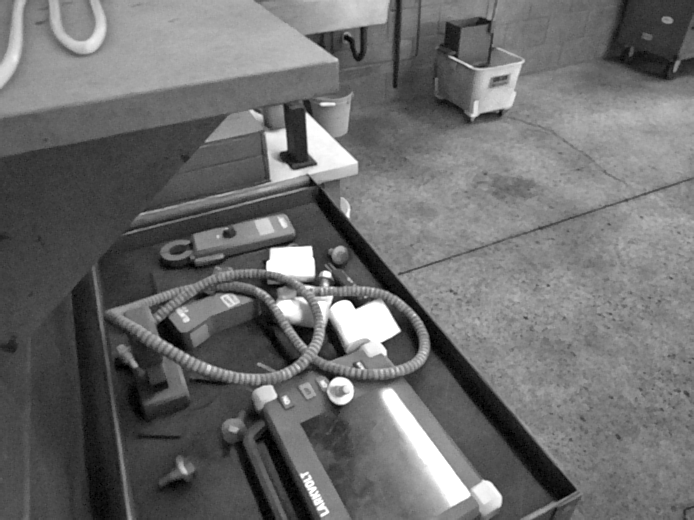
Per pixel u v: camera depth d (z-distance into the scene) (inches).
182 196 42.48
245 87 11.92
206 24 15.07
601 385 71.30
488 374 73.06
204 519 23.41
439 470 23.76
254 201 41.32
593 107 144.64
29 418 21.58
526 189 111.37
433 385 28.93
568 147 126.20
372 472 23.74
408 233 99.58
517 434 25.92
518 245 96.12
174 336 32.14
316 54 12.78
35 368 24.49
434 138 131.12
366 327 31.83
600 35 169.36
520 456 25.52
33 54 13.12
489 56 138.67
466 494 22.87
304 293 31.22
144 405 26.80
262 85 12.06
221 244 37.61
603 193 109.68
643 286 86.85
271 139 51.91
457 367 29.77
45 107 10.46
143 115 11.30
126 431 27.00
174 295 32.13
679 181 112.98
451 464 23.99
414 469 23.82
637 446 64.09
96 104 10.78
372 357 29.04
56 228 15.41
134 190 15.78
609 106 145.01
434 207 106.49
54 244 15.66
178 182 41.66
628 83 158.29
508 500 23.84
